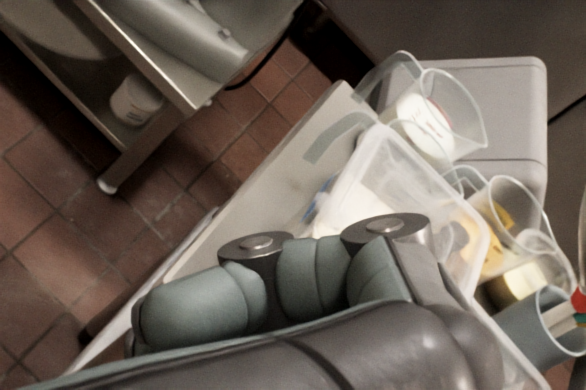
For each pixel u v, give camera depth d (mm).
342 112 1337
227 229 1075
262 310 171
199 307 163
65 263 1908
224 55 1887
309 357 114
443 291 144
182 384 108
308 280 169
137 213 2100
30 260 1860
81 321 1863
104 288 1939
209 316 163
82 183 2043
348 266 167
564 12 2392
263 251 173
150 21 1836
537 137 1571
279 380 111
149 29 1849
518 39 2474
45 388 107
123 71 2128
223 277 168
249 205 1118
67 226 1959
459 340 124
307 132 1262
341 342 117
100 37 2117
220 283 167
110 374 109
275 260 172
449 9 2508
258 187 1145
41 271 1863
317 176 1227
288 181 1186
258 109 2556
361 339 117
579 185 2614
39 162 1998
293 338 118
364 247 163
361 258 160
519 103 1640
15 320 1771
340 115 1330
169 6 1835
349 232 171
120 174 2021
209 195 2269
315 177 1224
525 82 1681
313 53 2860
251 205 1120
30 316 1796
